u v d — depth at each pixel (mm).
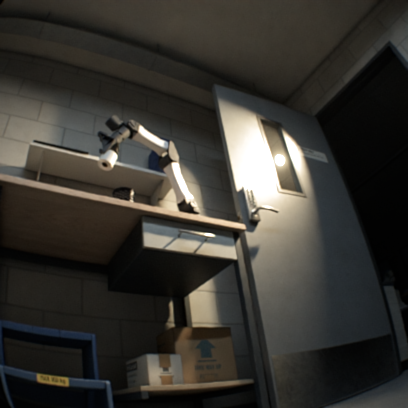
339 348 1577
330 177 2344
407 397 542
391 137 3903
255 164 2055
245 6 2290
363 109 3463
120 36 2363
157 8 2217
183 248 1421
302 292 1678
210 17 2343
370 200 5126
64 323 1519
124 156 2289
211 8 2278
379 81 3134
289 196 2032
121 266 1544
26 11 1939
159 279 1617
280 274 1681
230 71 2794
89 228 1444
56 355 1407
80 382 966
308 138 2496
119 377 1515
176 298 1935
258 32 2497
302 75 2902
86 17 2160
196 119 2928
